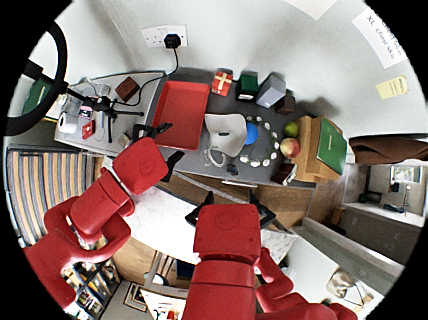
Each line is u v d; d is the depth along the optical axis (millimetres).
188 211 511
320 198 1425
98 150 372
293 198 1352
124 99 368
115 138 382
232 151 375
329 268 515
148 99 397
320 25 87
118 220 198
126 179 187
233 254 107
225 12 142
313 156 355
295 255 1037
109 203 152
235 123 394
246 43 239
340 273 352
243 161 414
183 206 509
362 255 318
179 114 410
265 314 57
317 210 1424
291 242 584
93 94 352
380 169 1230
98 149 372
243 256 108
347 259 451
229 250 112
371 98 168
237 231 146
